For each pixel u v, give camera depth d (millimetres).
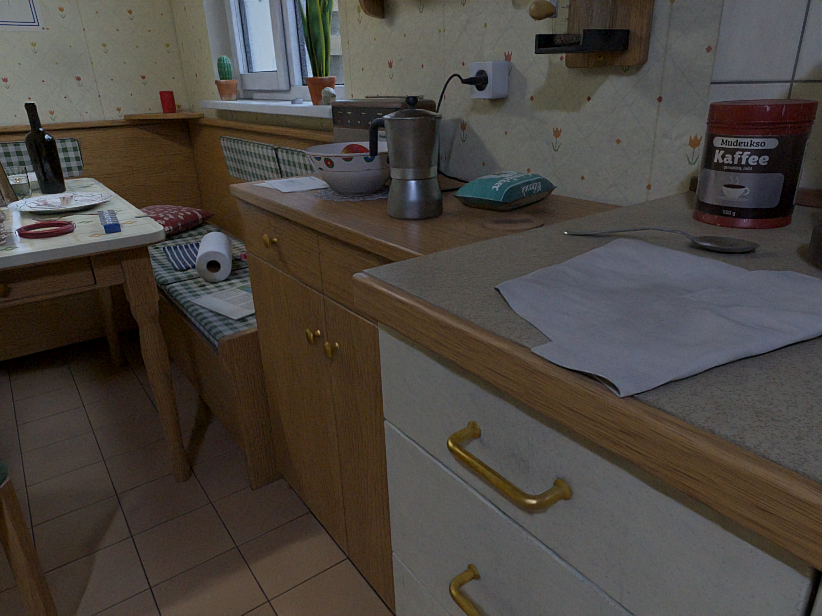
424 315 477
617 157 980
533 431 431
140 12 2625
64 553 1463
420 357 537
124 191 2769
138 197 2811
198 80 2638
